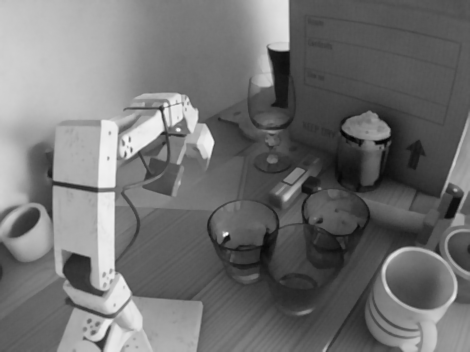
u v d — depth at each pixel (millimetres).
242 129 685
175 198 541
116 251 445
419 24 384
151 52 616
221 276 404
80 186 232
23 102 446
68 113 522
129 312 282
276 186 509
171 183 388
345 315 342
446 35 364
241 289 385
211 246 448
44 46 441
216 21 720
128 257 435
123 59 572
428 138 458
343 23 466
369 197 511
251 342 324
